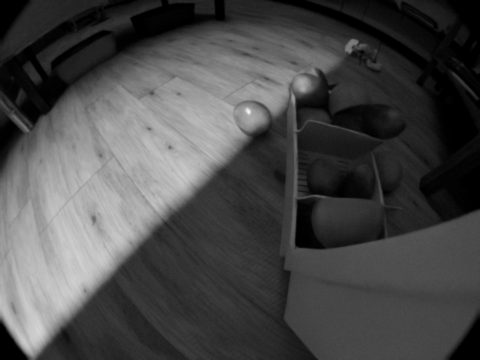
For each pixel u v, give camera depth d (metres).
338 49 0.719
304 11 1.227
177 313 0.227
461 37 0.421
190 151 0.368
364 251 0.072
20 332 0.122
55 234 0.262
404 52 1.016
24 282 0.191
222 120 0.411
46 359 0.116
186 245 0.281
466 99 0.216
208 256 0.275
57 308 0.189
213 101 0.444
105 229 0.282
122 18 1.228
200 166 0.352
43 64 0.871
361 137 0.258
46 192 0.306
